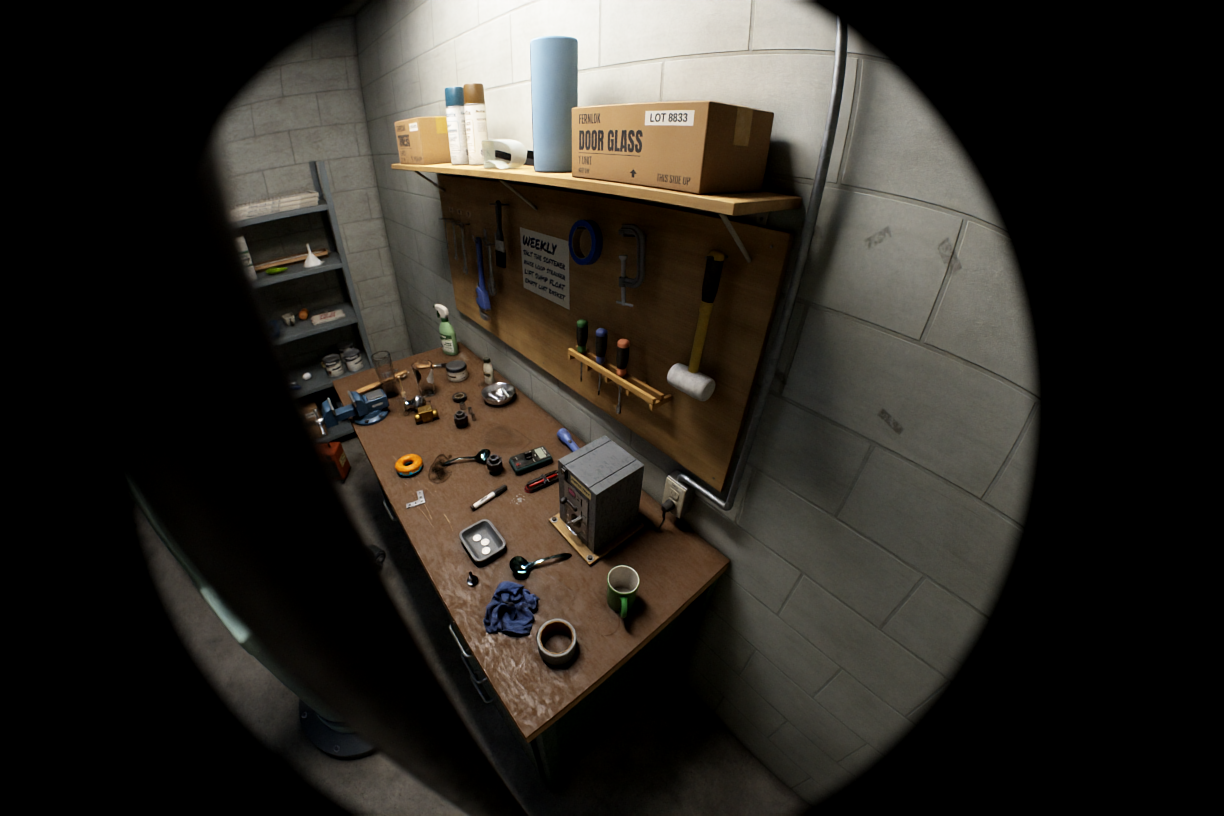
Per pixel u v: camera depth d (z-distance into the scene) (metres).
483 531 1.204
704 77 0.704
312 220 2.432
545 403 1.706
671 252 0.902
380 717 0.098
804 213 0.665
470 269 1.790
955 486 0.606
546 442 1.552
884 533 0.738
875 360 0.657
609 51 0.840
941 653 0.687
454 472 1.414
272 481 0.058
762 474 0.939
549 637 0.948
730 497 0.995
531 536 1.194
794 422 0.827
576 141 0.771
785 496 0.907
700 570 1.100
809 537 0.888
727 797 1.254
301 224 2.401
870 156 0.549
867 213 0.586
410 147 1.437
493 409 1.732
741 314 0.818
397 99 1.859
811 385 0.769
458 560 1.123
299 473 0.063
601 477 1.046
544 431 1.608
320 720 1.397
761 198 0.602
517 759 1.382
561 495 1.166
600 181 0.746
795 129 0.621
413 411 1.717
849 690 0.917
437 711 0.122
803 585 0.945
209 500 0.050
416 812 1.198
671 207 0.874
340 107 2.226
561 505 1.192
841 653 0.908
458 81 1.369
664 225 0.890
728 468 0.996
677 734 1.453
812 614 0.948
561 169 0.915
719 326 0.871
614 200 0.980
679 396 1.041
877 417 0.685
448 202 1.735
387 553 2.138
